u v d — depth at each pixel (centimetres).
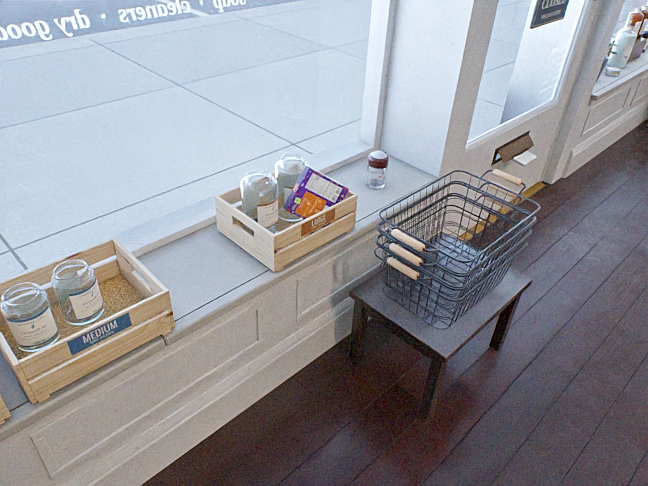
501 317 166.1
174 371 123.2
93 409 110.1
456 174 183.3
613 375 166.9
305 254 137.0
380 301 146.3
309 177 135.0
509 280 156.3
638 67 286.1
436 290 137.6
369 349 171.2
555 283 203.1
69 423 107.1
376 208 156.8
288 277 136.5
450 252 158.8
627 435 149.2
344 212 139.8
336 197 139.0
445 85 158.5
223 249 137.1
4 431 92.5
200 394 134.7
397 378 162.1
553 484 136.2
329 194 138.1
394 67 169.6
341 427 147.1
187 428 134.4
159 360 117.0
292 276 137.6
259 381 149.0
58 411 101.7
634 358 173.3
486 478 136.7
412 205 146.3
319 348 165.8
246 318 134.0
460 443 144.7
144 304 103.6
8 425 92.9
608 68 272.0
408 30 160.3
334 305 163.7
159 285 107.6
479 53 156.7
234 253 135.9
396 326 140.0
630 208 251.9
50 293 114.7
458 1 144.9
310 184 135.7
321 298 156.1
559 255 218.2
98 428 113.8
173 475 133.6
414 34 159.3
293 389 156.9
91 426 112.0
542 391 160.5
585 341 178.6
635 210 250.5
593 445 146.1
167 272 128.6
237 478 133.7
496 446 144.5
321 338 163.7
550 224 237.2
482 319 142.2
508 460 141.2
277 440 142.9
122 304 116.6
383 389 158.4
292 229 127.0
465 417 151.6
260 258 131.9
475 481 135.9
